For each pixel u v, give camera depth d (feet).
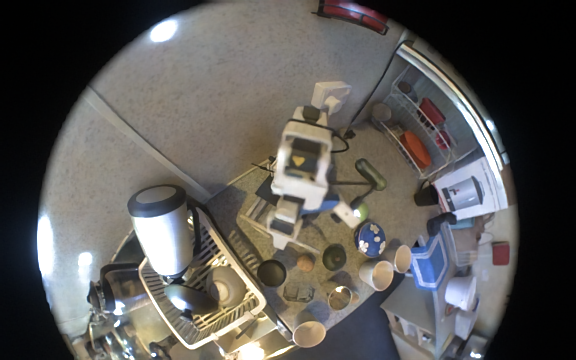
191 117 0.516
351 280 1.292
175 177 0.825
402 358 3.066
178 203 0.659
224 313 1.219
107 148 0.251
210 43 0.165
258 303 1.042
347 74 0.610
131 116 0.250
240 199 1.375
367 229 1.124
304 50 0.351
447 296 1.157
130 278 0.887
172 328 0.920
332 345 3.861
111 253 0.738
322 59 0.438
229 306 1.162
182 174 0.844
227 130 0.773
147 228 0.554
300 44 0.301
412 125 1.464
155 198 0.593
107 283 0.588
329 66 0.510
